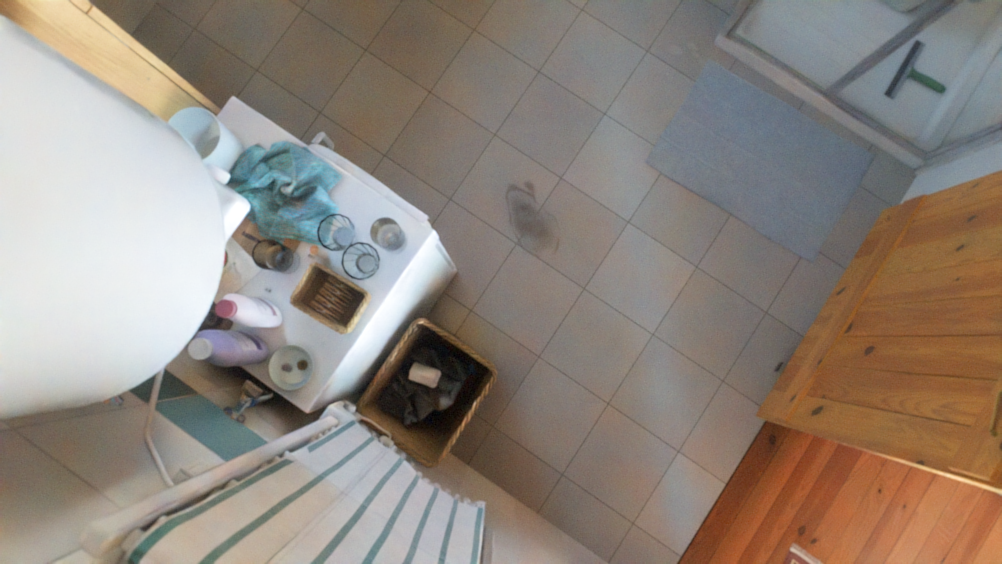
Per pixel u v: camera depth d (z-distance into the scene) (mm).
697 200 2352
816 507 2231
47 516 693
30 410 654
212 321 1456
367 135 2385
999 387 1275
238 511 766
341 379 1559
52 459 792
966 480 1234
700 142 2370
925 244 1906
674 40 2419
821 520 2227
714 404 2271
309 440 1227
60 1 1025
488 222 2346
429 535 1096
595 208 2350
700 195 2348
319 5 2442
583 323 2304
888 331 1799
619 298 2314
